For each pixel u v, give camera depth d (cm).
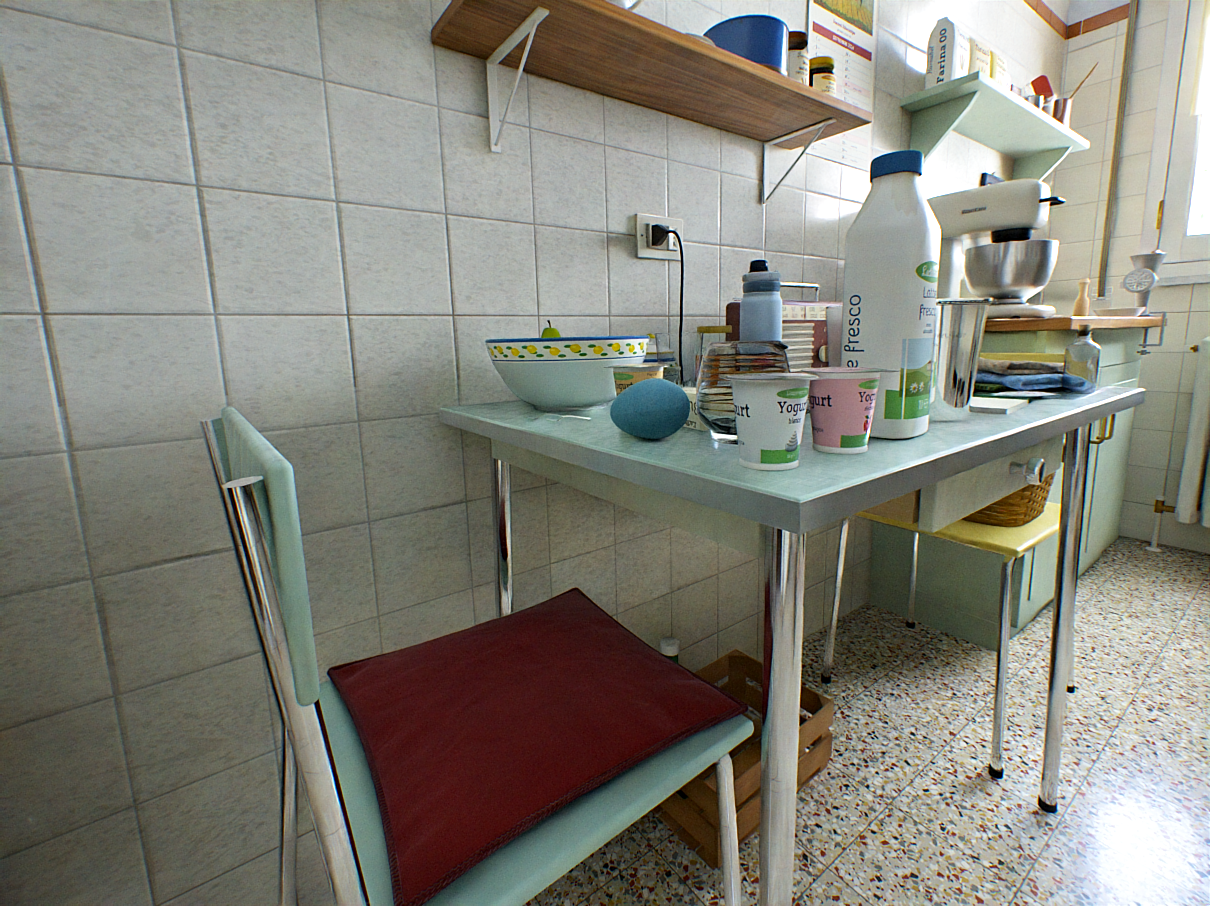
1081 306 198.2
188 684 69.7
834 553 159.6
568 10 70.7
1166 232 204.1
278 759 77.0
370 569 81.5
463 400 87.2
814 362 114.8
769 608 42.8
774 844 44.9
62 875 64.4
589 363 70.2
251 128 67.1
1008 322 133.8
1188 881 85.0
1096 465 169.1
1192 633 152.8
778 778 44.1
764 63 93.8
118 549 64.1
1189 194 198.5
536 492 97.1
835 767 109.0
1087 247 222.6
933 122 152.8
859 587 170.7
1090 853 89.9
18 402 57.9
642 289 106.2
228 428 49.3
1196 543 207.2
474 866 41.8
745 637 138.6
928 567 158.0
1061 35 217.0
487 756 47.8
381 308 78.3
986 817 97.0
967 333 57.2
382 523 81.8
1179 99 197.6
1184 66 195.7
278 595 29.3
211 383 67.6
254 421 70.7
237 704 73.2
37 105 56.3
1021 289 138.7
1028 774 106.1
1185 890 83.6
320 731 31.5
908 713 123.8
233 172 66.5
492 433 68.8
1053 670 93.9
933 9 158.1
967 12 170.2
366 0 72.9
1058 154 192.6
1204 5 190.4
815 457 44.0
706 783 87.4
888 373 49.5
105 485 62.8
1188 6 193.7
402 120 77.2
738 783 88.4
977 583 148.0
